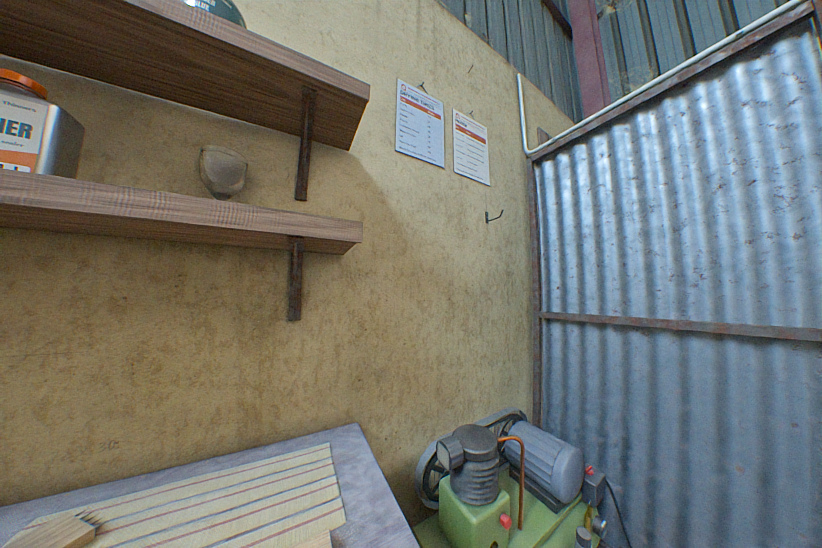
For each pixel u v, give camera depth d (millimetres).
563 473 575
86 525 250
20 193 202
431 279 759
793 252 445
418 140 759
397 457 654
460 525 480
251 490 350
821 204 408
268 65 360
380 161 682
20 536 240
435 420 735
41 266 321
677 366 617
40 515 270
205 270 446
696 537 537
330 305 583
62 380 326
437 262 776
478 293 873
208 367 438
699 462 551
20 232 309
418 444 695
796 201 440
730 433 507
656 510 616
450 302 796
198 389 426
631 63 1567
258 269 500
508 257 987
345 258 611
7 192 197
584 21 1609
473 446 512
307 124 460
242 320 477
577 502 631
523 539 520
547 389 985
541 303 1113
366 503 342
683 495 573
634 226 727
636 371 699
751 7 1049
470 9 1136
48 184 213
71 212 246
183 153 432
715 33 1177
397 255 696
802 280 433
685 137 610
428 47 818
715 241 554
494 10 1265
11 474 287
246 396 470
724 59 514
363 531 296
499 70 1065
